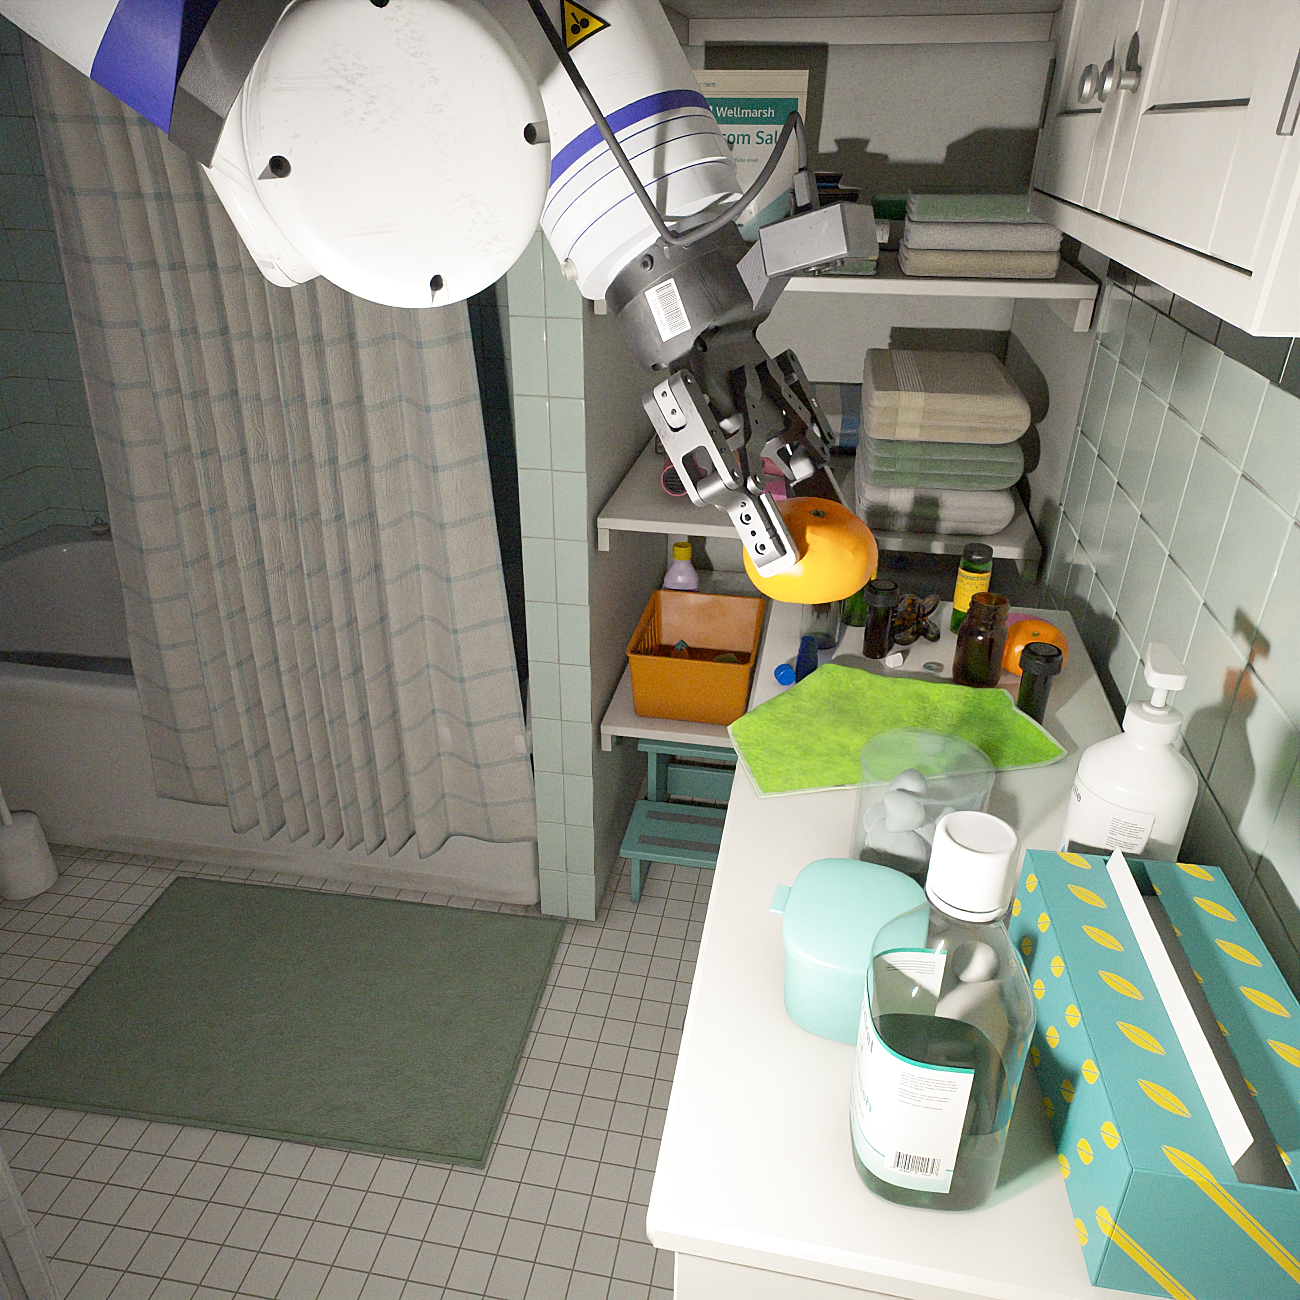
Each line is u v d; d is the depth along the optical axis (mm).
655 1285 1328
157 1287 1327
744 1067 608
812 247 458
